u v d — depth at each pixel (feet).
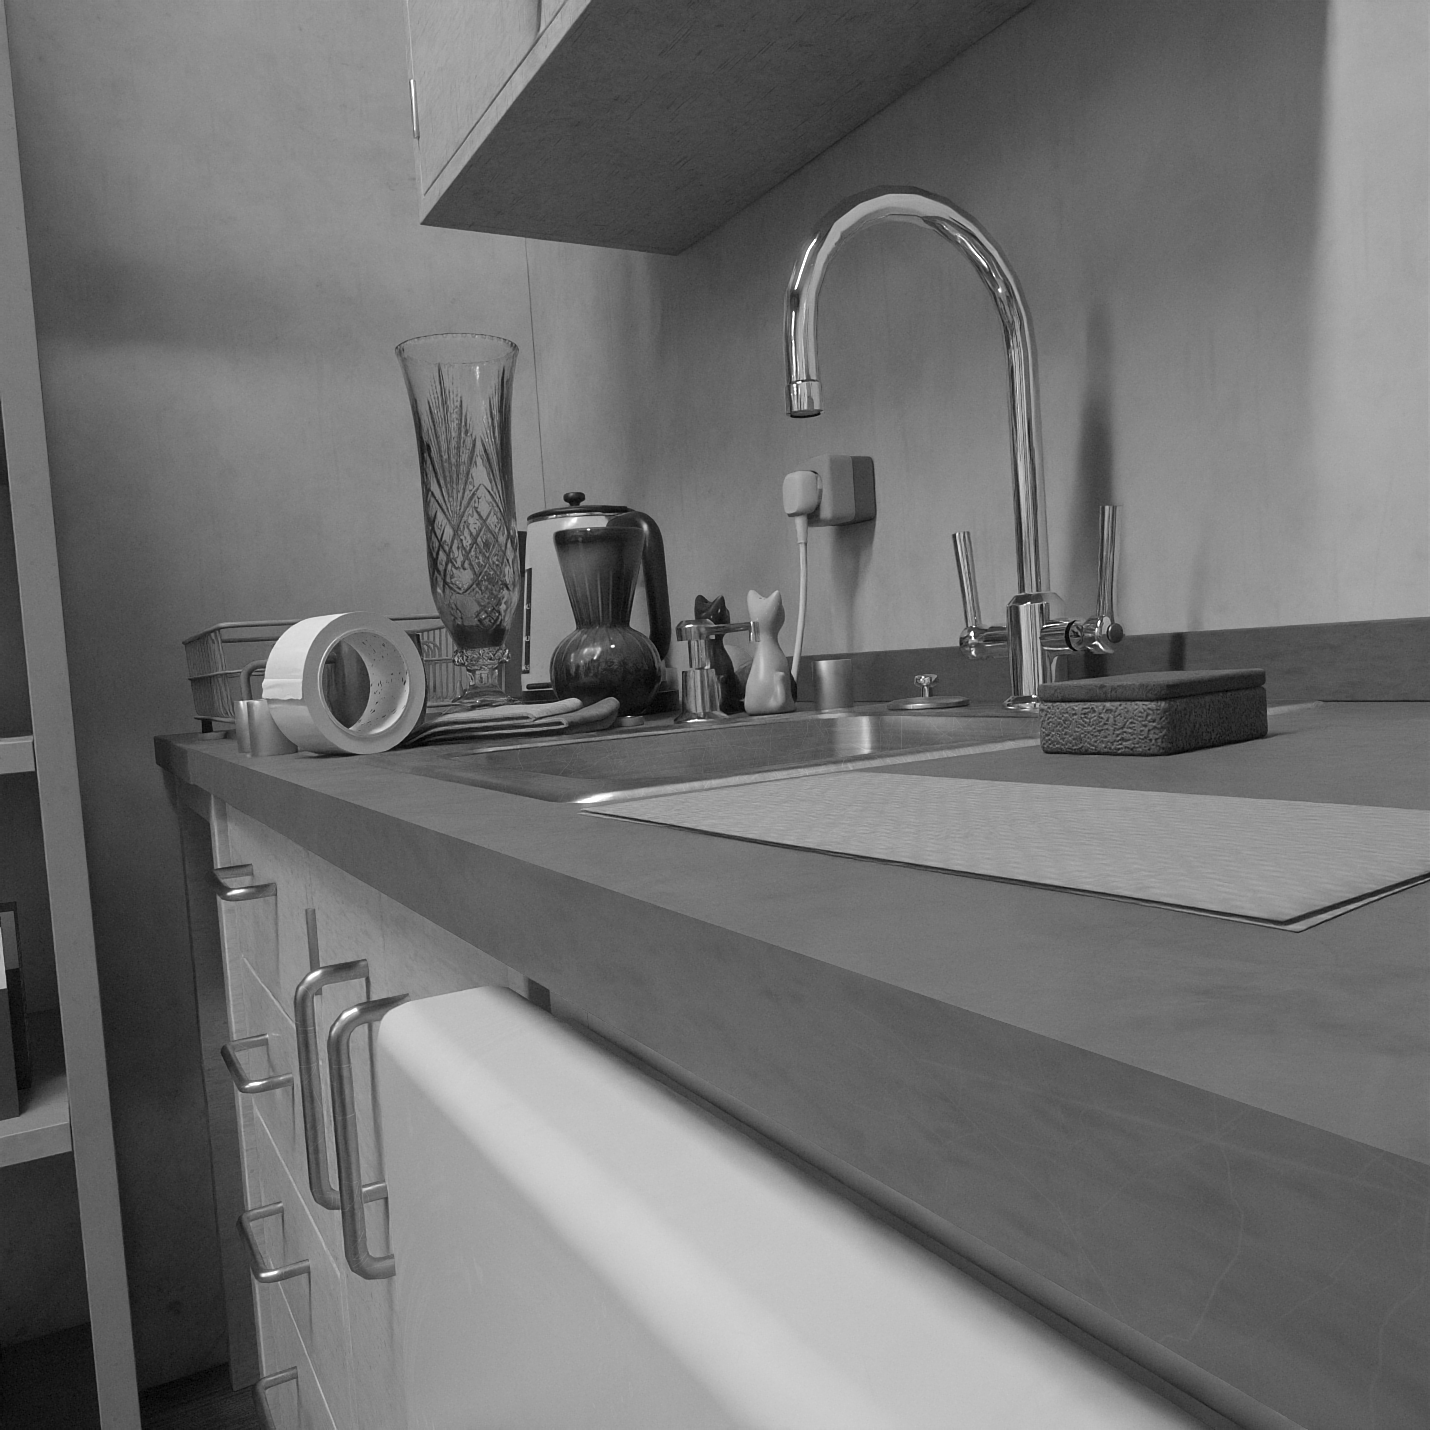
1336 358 2.426
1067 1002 0.574
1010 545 3.285
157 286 5.318
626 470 5.364
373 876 1.673
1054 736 1.761
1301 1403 0.429
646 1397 0.710
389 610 5.844
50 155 5.107
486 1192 0.968
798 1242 0.714
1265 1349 0.441
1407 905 0.718
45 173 5.099
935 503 3.544
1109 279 2.911
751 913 0.820
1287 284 2.506
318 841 2.017
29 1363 4.915
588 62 3.189
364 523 5.780
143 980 5.319
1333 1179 0.411
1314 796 1.178
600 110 3.469
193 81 5.383
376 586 5.811
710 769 2.970
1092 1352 0.650
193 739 4.544
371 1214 2.388
